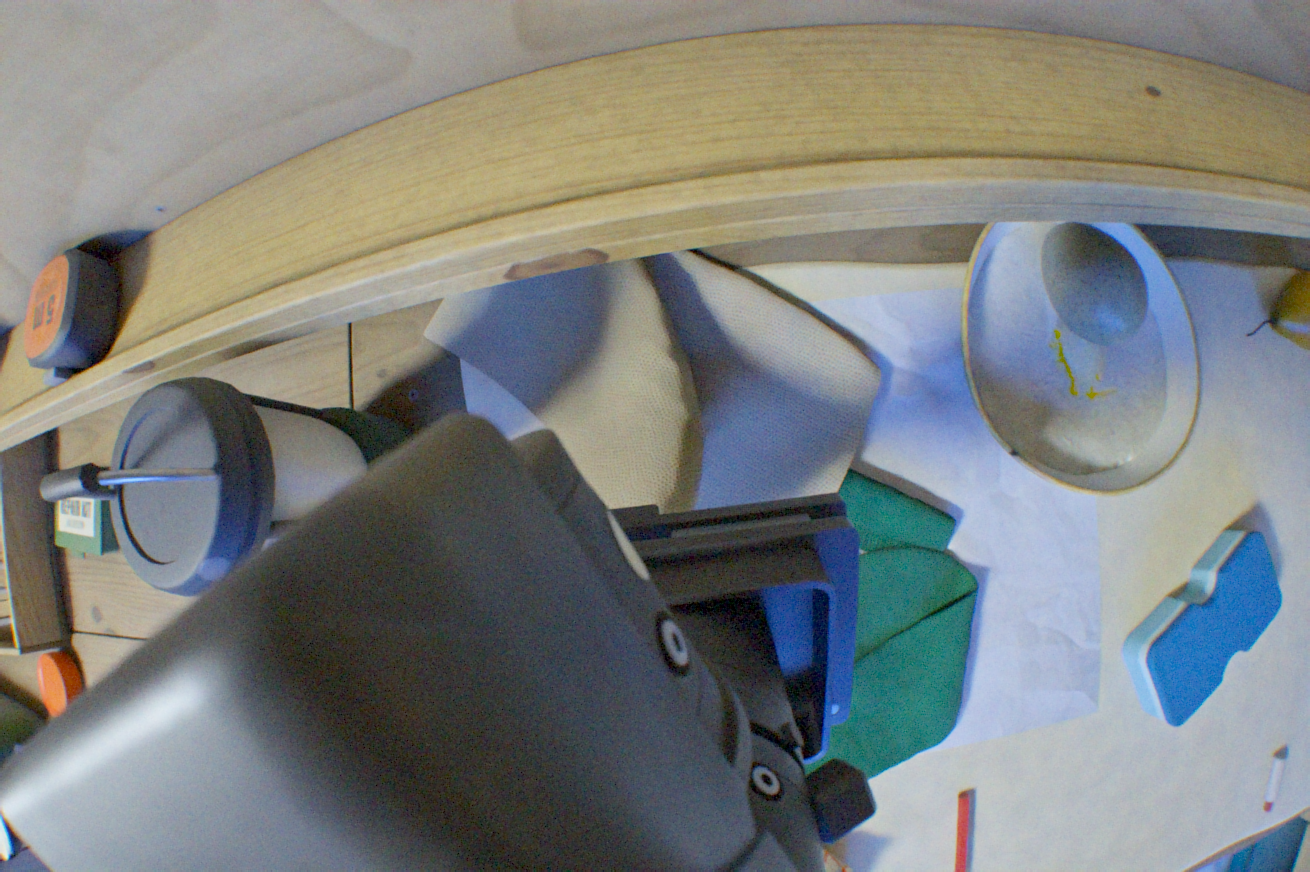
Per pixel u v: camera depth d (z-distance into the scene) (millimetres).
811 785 95
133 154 193
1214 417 256
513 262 206
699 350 339
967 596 289
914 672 302
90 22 114
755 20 182
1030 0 142
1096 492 234
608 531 63
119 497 219
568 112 203
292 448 256
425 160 217
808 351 324
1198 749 245
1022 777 284
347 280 202
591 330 348
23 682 531
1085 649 279
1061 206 160
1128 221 161
